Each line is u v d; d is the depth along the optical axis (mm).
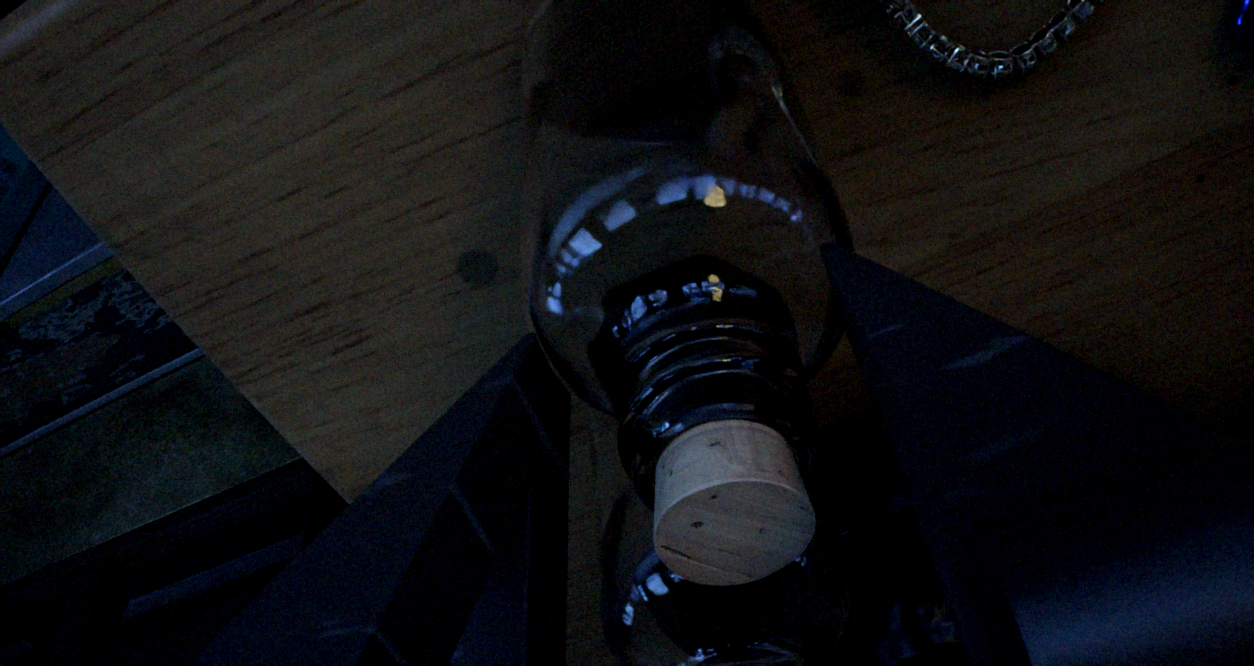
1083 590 54
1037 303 222
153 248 197
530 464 119
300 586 94
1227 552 52
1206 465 58
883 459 242
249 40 174
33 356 1285
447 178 193
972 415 82
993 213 207
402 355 218
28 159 883
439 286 208
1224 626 50
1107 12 182
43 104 177
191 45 173
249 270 202
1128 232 212
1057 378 82
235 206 193
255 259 201
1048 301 222
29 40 169
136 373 1315
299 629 88
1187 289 223
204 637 936
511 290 210
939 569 99
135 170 187
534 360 126
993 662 92
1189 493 56
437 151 190
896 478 246
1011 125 195
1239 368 240
